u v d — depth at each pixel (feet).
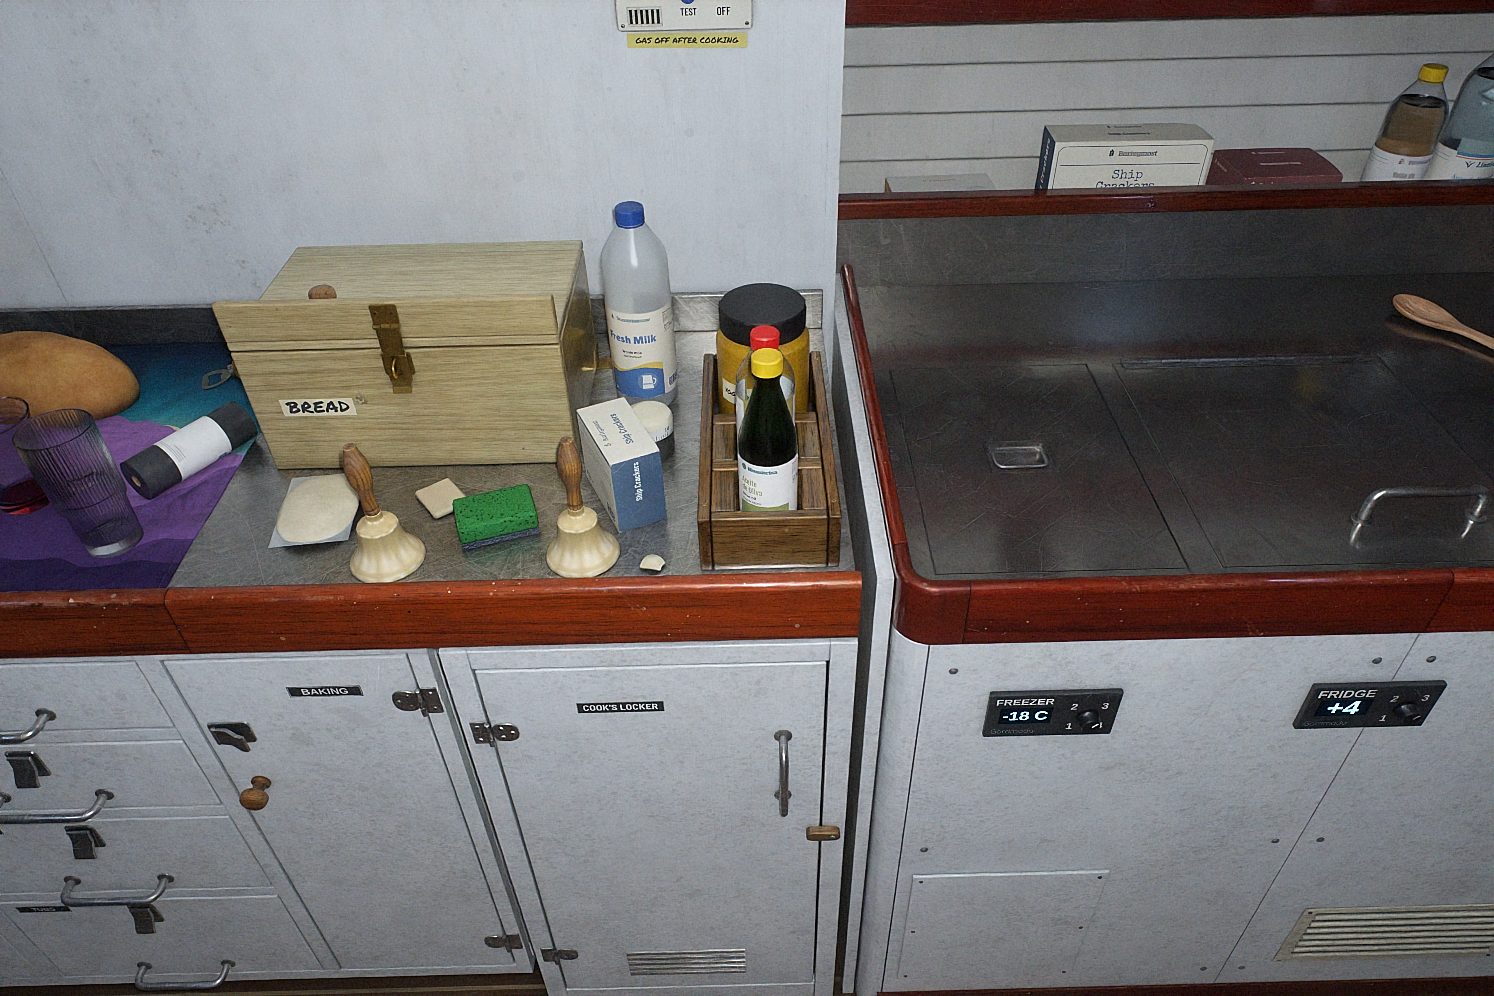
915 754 3.989
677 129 4.393
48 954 5.079
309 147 4.414
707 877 4.605
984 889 4.620
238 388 4.651
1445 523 3.803
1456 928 4.921
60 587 3.656
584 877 4.586
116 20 4.073
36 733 3.819
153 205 4.568
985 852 4.453
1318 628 3.544
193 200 4.557
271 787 4.215
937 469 4.107
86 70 4.193
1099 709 3.787
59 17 4.062
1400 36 5.366
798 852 4.486
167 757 4.073
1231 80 5.459
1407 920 4.875
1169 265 5.264
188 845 4.479
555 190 4.558
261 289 4.844
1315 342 4.809
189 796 4.245
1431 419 4.316
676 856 4.488
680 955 5.069
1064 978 5.235
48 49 4.138
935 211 5.031
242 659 3.718
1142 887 4.668
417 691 3.813
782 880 4.633
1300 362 4.669
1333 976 5.276
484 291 4.067
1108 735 3.933
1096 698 3.745
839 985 5.547
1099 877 4.565
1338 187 5.024
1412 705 3.775
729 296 3.974
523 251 4.339
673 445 4.186
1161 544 3.740
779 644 3.617
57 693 3.811
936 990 5.295
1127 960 5.121
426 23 4.101
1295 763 4.073
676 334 4.965
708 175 4.526
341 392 3.938
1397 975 5.282
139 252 4.712
